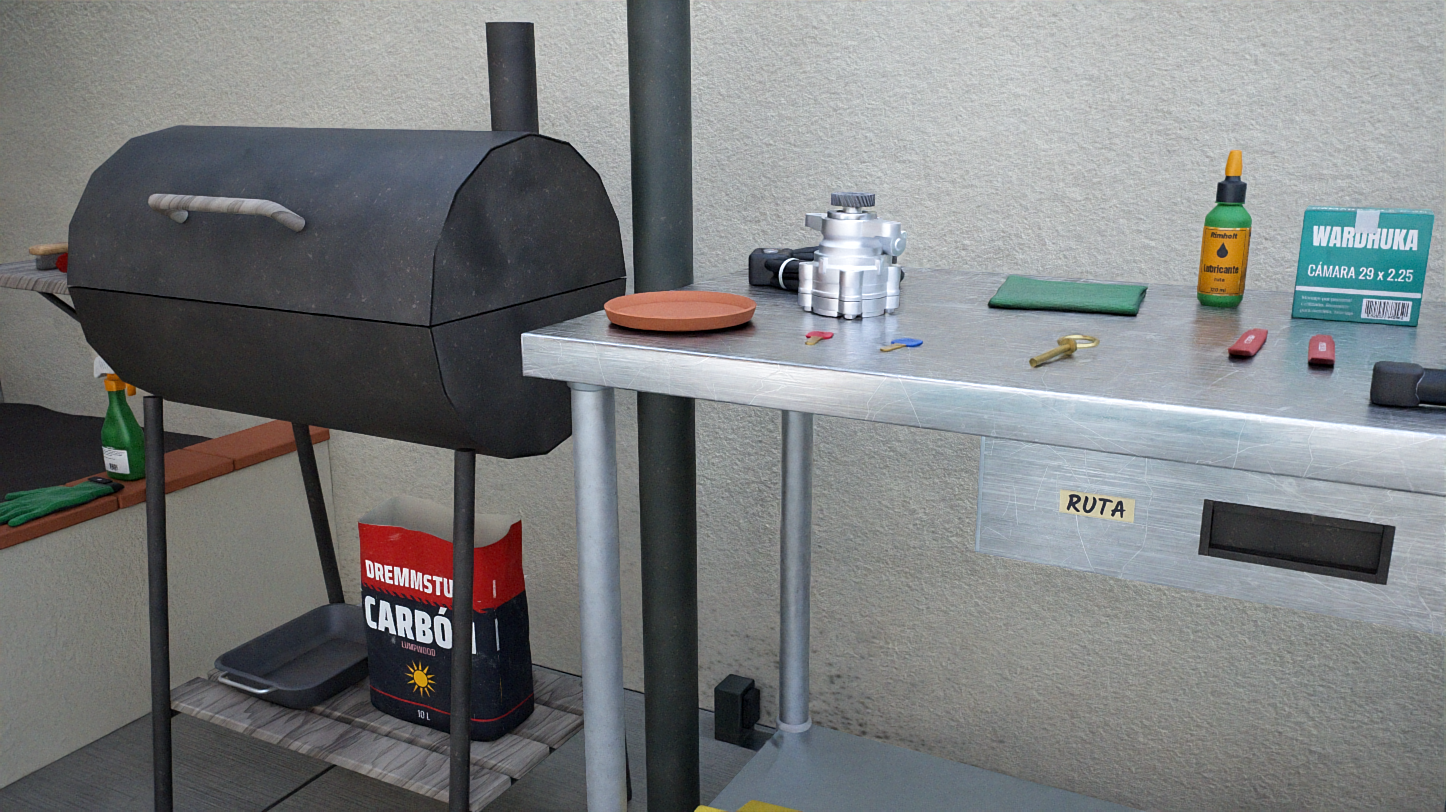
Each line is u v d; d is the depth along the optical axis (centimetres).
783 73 179.4
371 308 132.9
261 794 190.6
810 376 93.8
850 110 175.9
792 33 177.3
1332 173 148.7
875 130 174.8
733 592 206.8
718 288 129.9
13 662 191.5
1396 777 162.5
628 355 101.5
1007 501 95.0
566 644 228.1
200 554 220.8
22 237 277.0
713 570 207.7
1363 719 162.7
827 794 148.0
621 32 190.7
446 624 159.3
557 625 228.0
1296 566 85.7
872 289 112.4
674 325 104.7
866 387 91.8
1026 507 94.3
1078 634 178.9
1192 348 99.1
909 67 170.3
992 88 165.5
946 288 129.2
